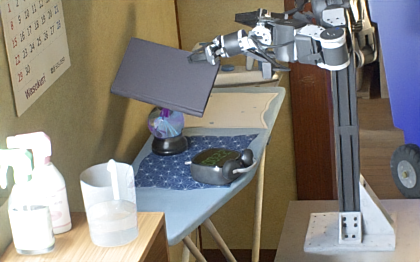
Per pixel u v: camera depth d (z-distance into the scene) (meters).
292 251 2.947
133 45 2.665
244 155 2.652
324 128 3.657
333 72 2.826
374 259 2.858
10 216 2.088
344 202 2.967
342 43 2.419
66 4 2.548
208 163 2.646
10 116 2.203
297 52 2.488
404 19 3.948
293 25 2.492
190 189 2.646
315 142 3.682
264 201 3.809
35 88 2.319
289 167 3.743
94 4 2.758
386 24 4.055
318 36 2.436
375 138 4.947
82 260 2.068
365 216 2.961
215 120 3.094
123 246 2.110
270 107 3.159
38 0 2.346
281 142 3.715
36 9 2.334
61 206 2.171
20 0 2.244
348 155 2.904
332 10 2.549
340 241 2.940
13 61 2.201
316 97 3.622
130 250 2.091
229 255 3.009
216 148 2.732
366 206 2.949
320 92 3.613
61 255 2.096
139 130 3.156
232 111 3.155
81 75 2.650
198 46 3.427
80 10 2.648
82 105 2.654
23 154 2.043
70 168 2.560
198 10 3.597
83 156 2.656
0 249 2.138
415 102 4.099
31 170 2.053
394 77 4.168
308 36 2.450
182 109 2.590
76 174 2.602
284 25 2.495
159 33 3.399
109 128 2.869
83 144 2.657
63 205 2.173
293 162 3.733
